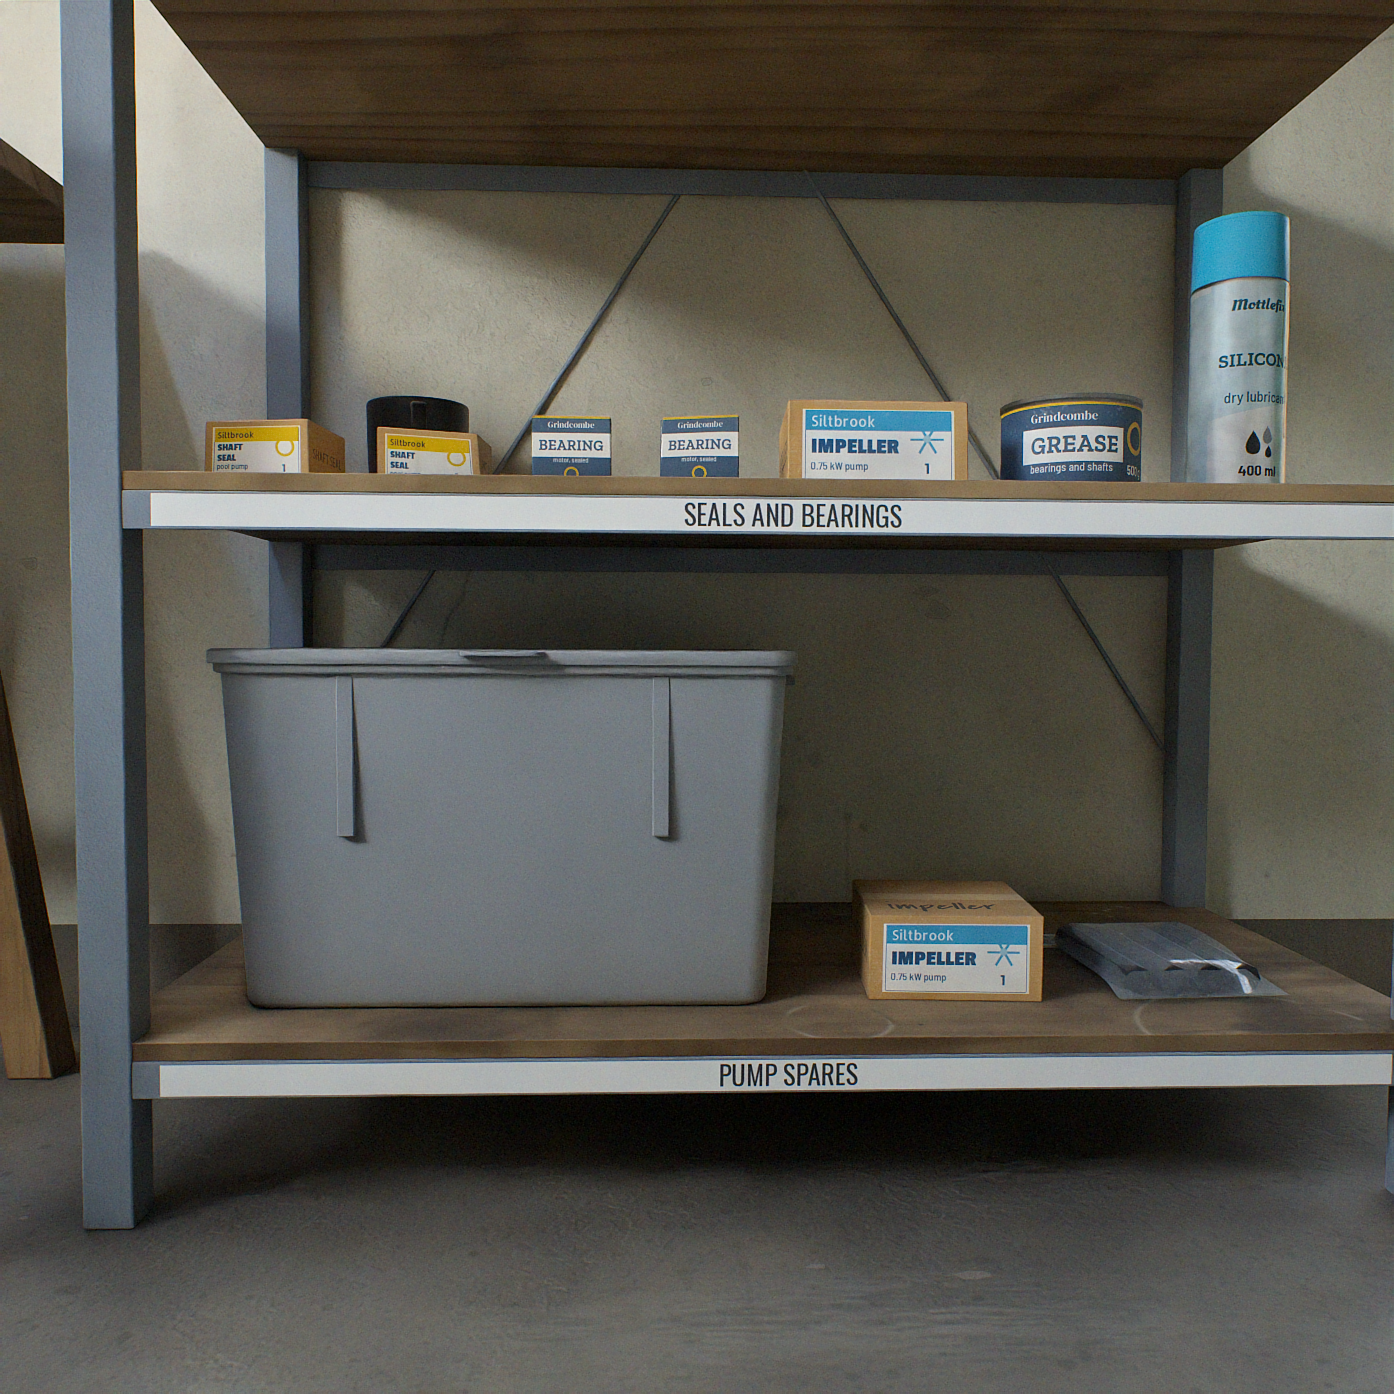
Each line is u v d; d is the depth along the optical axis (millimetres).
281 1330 630
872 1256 710
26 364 1096
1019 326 1132
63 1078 992
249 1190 791
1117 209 1131
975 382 1133
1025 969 826
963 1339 625
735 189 1107
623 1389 582
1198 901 1130
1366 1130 899
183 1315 644
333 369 1108
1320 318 1144
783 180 1109
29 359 1096
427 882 794
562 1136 880
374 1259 703
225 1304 655
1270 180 1135
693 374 1122
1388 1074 765
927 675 1144
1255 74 918
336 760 782
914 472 793
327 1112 923
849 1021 782
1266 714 1159
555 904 799
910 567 1130
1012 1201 781
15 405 1097
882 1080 752
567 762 790
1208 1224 751
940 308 1128
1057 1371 598
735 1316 646
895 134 1029
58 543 1105
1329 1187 804
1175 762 1127
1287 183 1136
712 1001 811
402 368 1110
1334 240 1141
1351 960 1175
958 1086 754
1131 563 1139
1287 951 969
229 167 1095
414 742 785
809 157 1078
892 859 1151
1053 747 1152
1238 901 1167
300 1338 623
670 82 936
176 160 1093
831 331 1125
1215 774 1160
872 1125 904
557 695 786
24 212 984
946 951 827
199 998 825
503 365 1114
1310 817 1166
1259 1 814
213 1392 578
